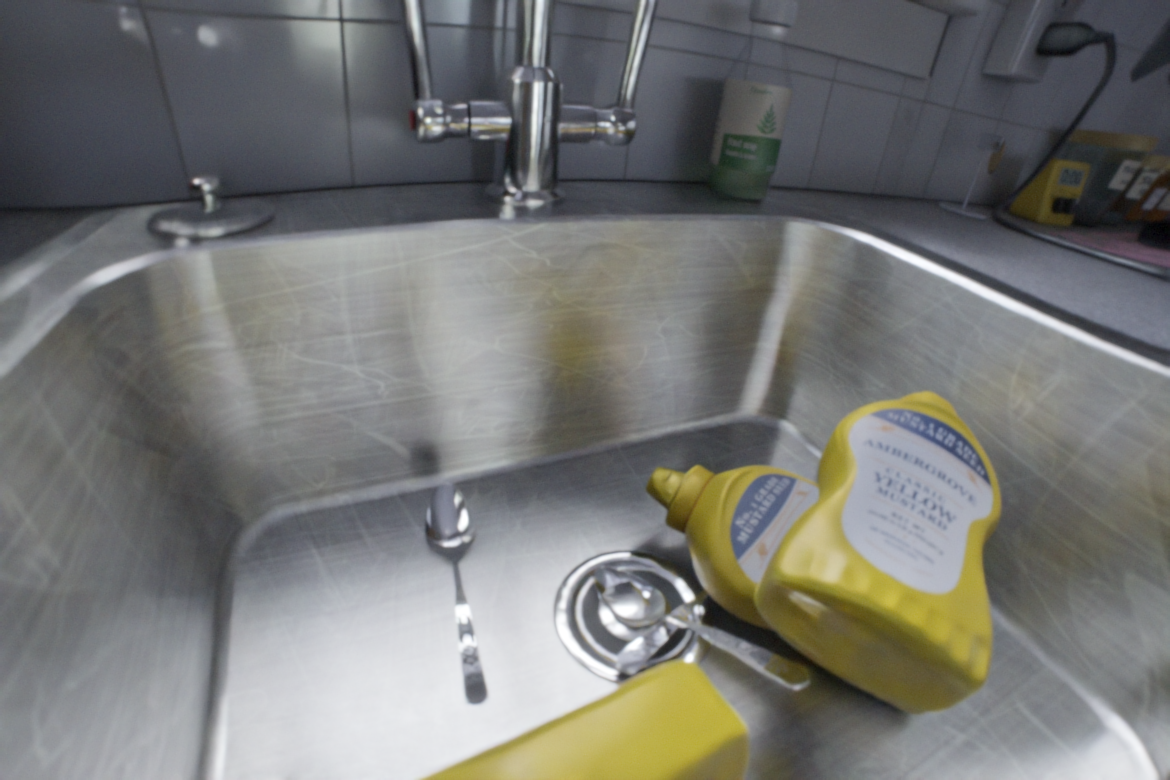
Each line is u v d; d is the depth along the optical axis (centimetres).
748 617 26.9
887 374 36.8
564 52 36.2
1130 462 23.7
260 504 31.1
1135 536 23.8
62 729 13.3
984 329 29.9
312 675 23.9
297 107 31.2
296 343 28.3
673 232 35.1
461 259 30.1
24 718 12.3
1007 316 28.6
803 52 43.5
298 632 25.7
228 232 25.1
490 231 30.0
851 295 38.8
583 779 13.5
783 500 28.9
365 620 26.9
